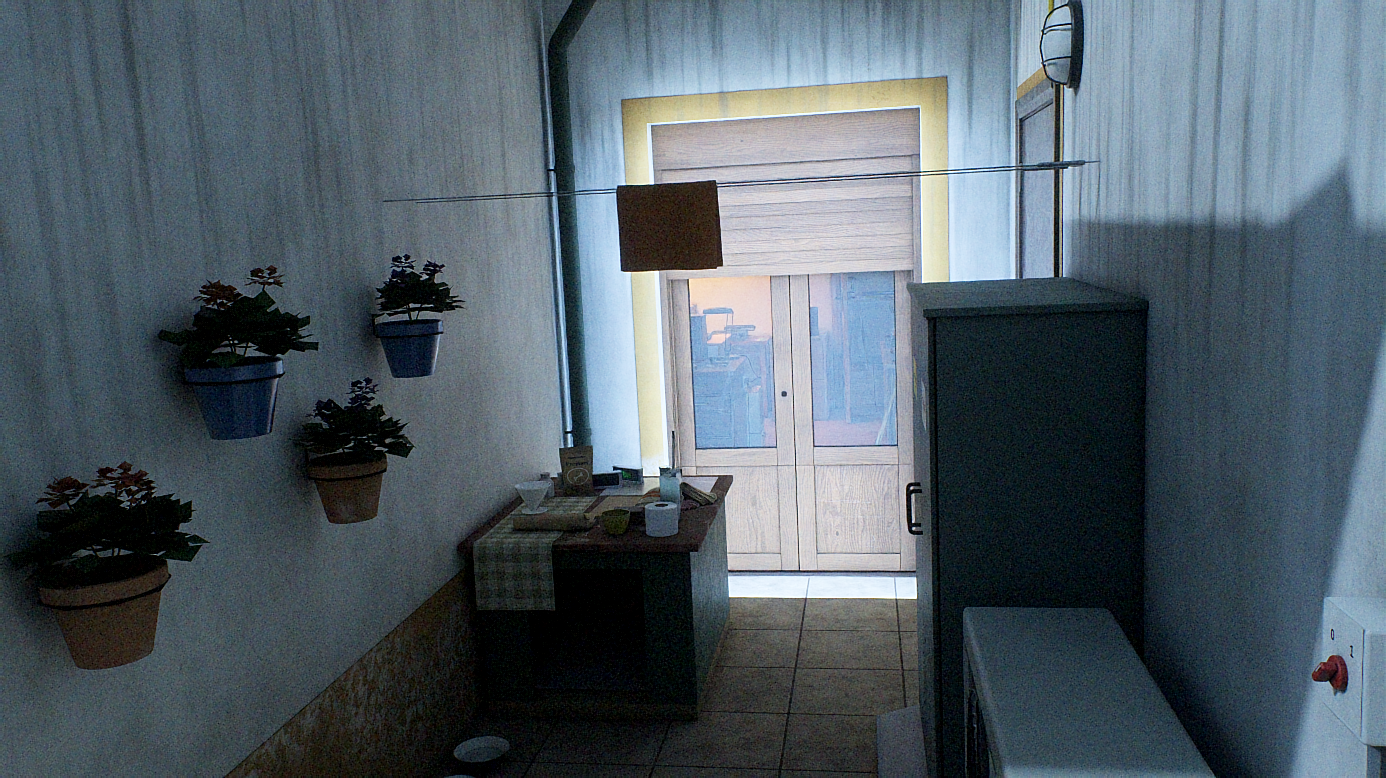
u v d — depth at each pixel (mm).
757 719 3844
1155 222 2434
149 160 2243
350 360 3072
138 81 2218
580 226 5123
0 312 1855
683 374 5352
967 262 4879
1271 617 1794
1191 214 2168
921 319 2908
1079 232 3289
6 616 1854
